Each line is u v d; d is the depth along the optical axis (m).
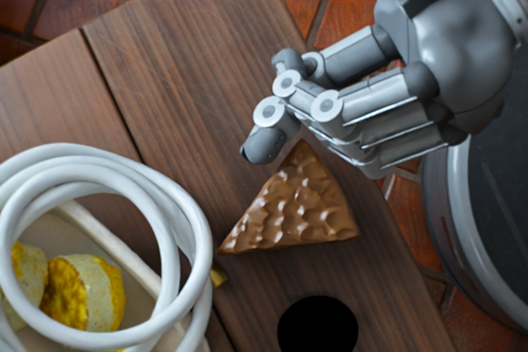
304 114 0.508
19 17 1.454
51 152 0.558
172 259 0.537
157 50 0.637
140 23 0.639
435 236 1.334
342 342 0.613
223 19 0.640
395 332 0.621
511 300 1.158
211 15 0.640
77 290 0.549
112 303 0.558
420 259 1.424
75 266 0.553
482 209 1.167
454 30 0.464
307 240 0.561
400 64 1.450
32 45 1.451
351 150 0.511
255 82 0.636
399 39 0.512
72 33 0.638
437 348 0.620
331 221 0.562
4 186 0.534
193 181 0.629
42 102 0.633
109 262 0.615
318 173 0.563
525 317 1.158
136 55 0.637
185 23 0.639
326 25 1.456
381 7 0.509
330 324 0.617
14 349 0.532
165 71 0.636
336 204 0.564
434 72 0.457
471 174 1.171
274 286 0.623
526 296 1.157
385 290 0.623
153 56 0.637
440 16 0.464
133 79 0.635
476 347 1.411
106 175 0.543
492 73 0.464
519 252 1.162
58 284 0.567
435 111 0.482
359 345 0.620
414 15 0.470
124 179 0.546
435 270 1.424
